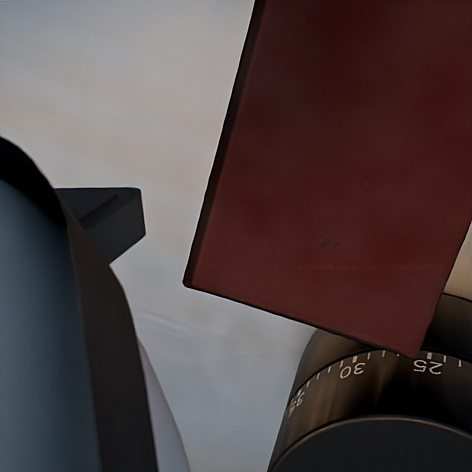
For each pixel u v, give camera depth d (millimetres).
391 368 254
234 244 228
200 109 273
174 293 299
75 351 64
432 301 225
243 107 214
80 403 62
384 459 245
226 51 265
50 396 60
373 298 227
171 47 267
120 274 300
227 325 300
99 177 288
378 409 242
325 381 262
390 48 202
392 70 204
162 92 273
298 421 256
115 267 300
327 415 248
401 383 249
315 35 204
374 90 206
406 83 204
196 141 277
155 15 265
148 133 279
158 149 281
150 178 285
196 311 300
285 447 252
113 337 61
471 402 246
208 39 264
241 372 306
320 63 206
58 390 61
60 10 269
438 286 223
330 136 212
